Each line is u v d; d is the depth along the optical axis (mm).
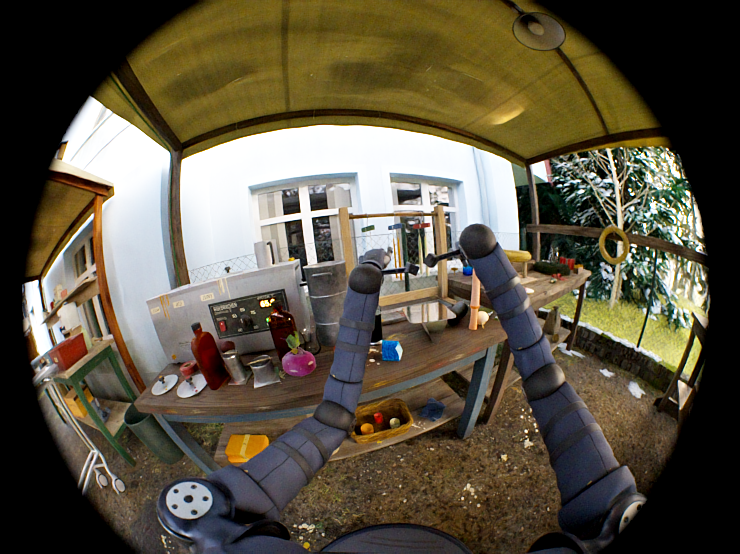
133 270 715
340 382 366
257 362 536
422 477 687
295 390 474
